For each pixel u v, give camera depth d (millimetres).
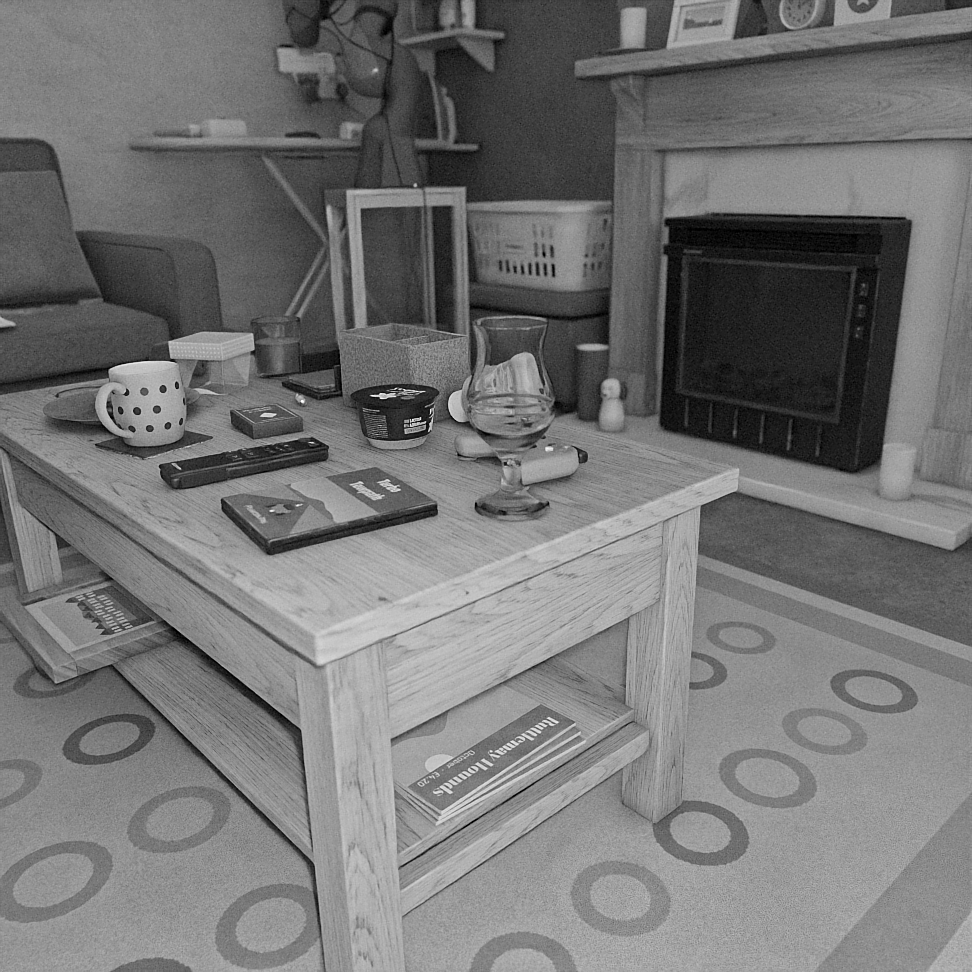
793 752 1226
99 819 1124
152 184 3135
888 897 980
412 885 838
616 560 930
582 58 3159
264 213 3442
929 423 2185
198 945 936
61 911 983
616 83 2483
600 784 1170
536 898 988
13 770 1221
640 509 869
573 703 1089
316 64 3252
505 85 3456
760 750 1232
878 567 1806
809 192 2272
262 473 986
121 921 968
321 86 3470
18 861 1057
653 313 2696
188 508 885
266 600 690
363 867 767
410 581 717
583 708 1079
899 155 2092
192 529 832
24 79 2800
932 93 1961
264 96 3334
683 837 1074
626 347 2761
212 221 3311
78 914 979
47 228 2456
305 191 3536
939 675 1405
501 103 3493
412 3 3416
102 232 2782
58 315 2261
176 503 899
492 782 935
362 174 2891
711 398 2460
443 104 3554
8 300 2401
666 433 2591
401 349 1135
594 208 2815
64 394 1370
